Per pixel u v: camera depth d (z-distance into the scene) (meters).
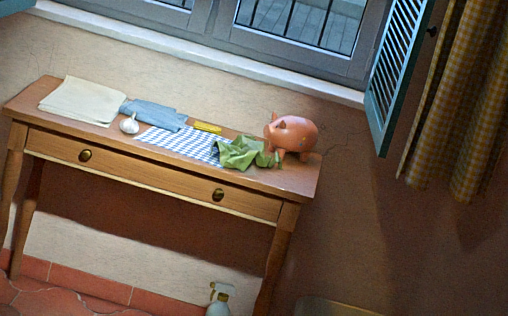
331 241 4.190
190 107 4.110
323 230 4.181
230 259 4.252
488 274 4.158
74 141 3.727
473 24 3.705
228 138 3.985
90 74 4.118
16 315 4.061
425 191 4.099
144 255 4.286
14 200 4.284
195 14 4.122
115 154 3.724
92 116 3.801
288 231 3.729
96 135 3.675
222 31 4.128
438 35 3.943
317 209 4.162
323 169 4.118
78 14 4.109
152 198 4.221
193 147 3.798
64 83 4.046
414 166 3.865
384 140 3.418
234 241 4.231
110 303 4.329
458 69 3.746
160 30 4.174
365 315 4.185
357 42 4.085
